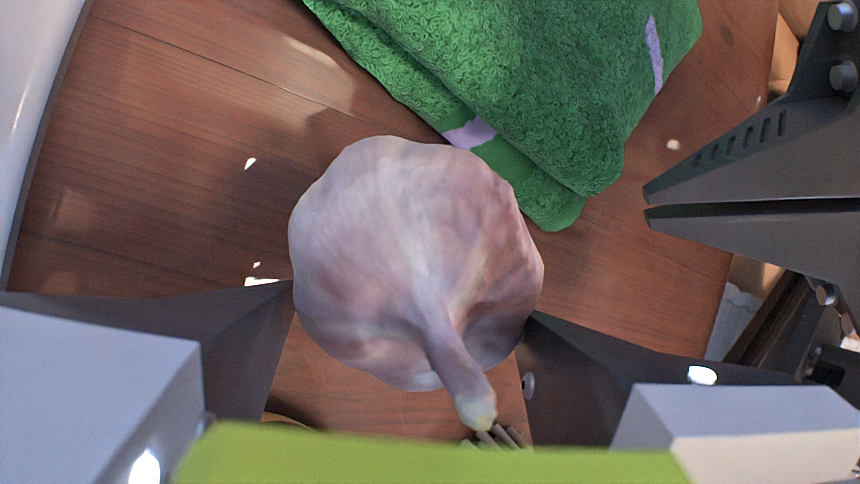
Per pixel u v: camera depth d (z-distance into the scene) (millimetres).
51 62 112
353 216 83
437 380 93
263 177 154
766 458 50
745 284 414
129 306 65
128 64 128
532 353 100
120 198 133
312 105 158
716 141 98
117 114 129
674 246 274
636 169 246
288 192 159
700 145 275
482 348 92
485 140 174
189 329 60
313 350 171
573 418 75
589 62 168
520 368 107
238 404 71
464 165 86
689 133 268
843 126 72
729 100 289
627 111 203
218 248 150
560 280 228
